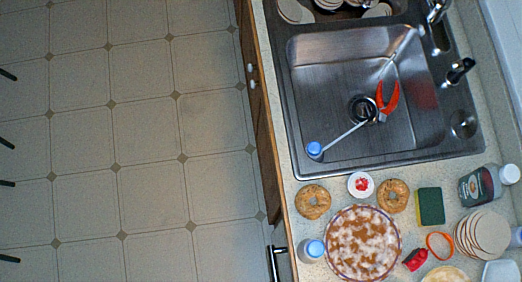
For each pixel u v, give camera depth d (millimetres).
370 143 1389
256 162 2124
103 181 2087
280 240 1552
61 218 2040
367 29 1294
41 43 2260
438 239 1139
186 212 2059
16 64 2229
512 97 1117
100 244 2015
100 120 2161
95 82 2208
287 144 1195
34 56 2241
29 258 1989
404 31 1318
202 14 2312
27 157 2108
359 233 1129
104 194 2072
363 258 1113
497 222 1064
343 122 1404
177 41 2271
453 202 1164
